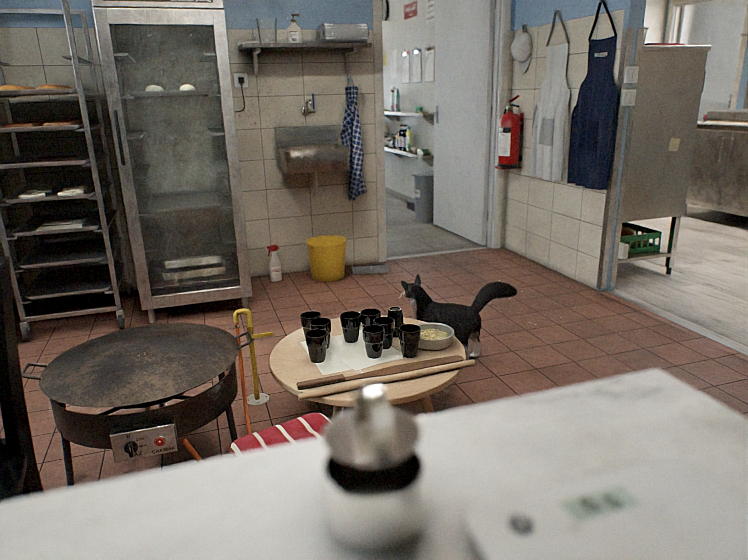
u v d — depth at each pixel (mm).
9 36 3174
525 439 565
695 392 642
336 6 3661
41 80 3281
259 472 526
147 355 1771
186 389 1657
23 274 3546
